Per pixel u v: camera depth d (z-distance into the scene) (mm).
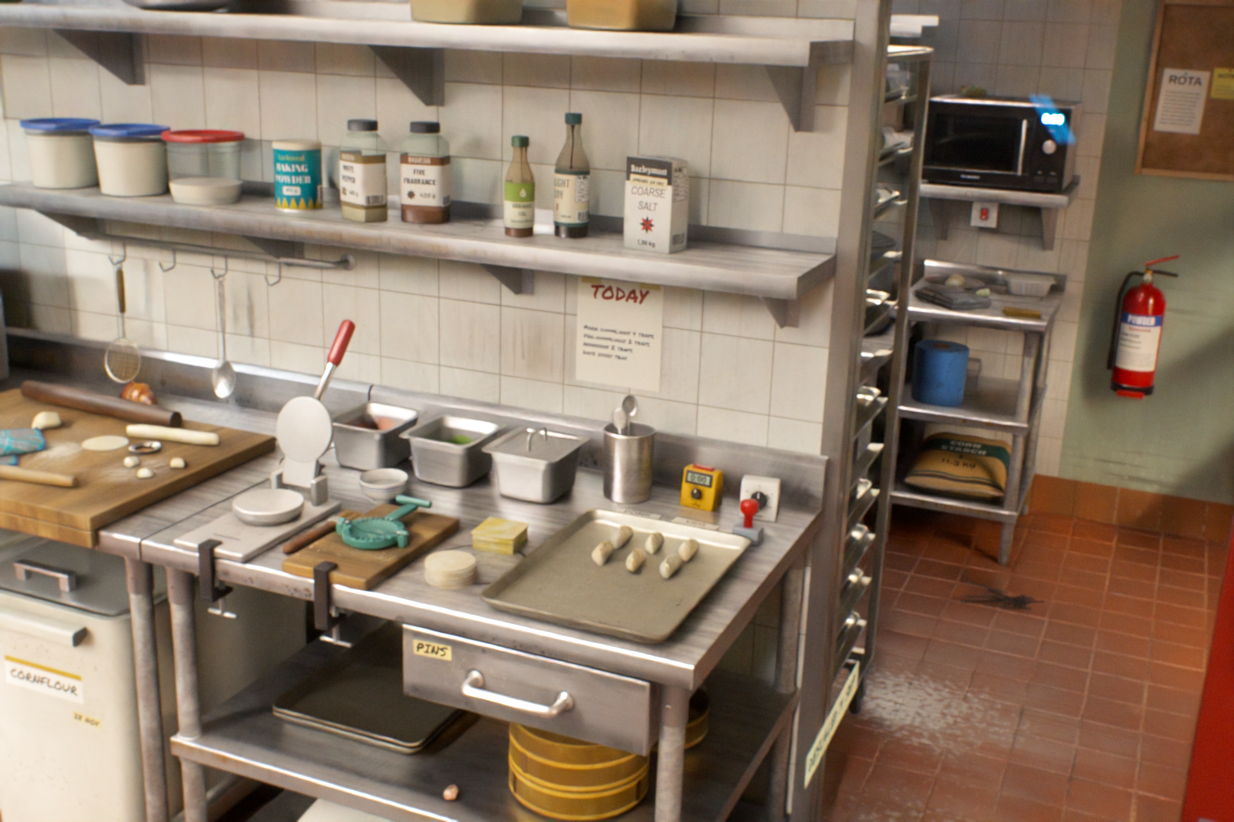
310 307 3056
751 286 2339
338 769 2427
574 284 2776
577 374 2821
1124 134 4778
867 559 4729
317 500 2522
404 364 2994
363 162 2654
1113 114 4776
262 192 3018
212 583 2329
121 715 2597
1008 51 4861
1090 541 4965
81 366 3337
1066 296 4998
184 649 2451
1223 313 4799
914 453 5244
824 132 2491
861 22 2412
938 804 3278
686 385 2734
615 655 2048
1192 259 4794
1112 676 3952
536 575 2293
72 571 2589
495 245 2519
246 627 2900
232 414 3108
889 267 4886
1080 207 4899
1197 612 4398
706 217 2625
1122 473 5081
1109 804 3304
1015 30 4834
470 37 2398
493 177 2787
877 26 2403
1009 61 4868
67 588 2581
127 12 2681
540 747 2271
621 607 2183
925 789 3341
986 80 4916
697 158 2602
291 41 2897
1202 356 4864
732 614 2178
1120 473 5084
